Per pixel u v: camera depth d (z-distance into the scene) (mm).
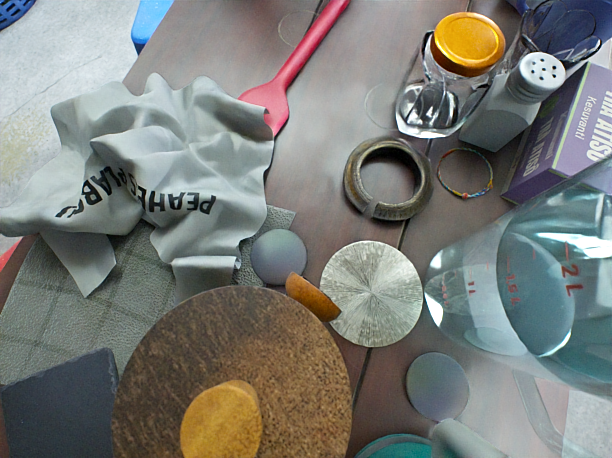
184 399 131
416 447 240
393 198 331
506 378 284
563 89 312
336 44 387
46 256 310
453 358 289
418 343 292
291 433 130
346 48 385
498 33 263
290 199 330
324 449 129
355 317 294
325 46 386
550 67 264
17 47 1141
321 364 138
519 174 312
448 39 261
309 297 163
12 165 1010
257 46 386
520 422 275
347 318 294
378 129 354
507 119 298
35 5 1197
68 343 288
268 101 354
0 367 281
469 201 332
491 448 140
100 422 264
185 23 395
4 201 977
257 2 406
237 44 387
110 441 261
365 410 276
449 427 170
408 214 313
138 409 130
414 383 277
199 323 140
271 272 301
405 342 292
